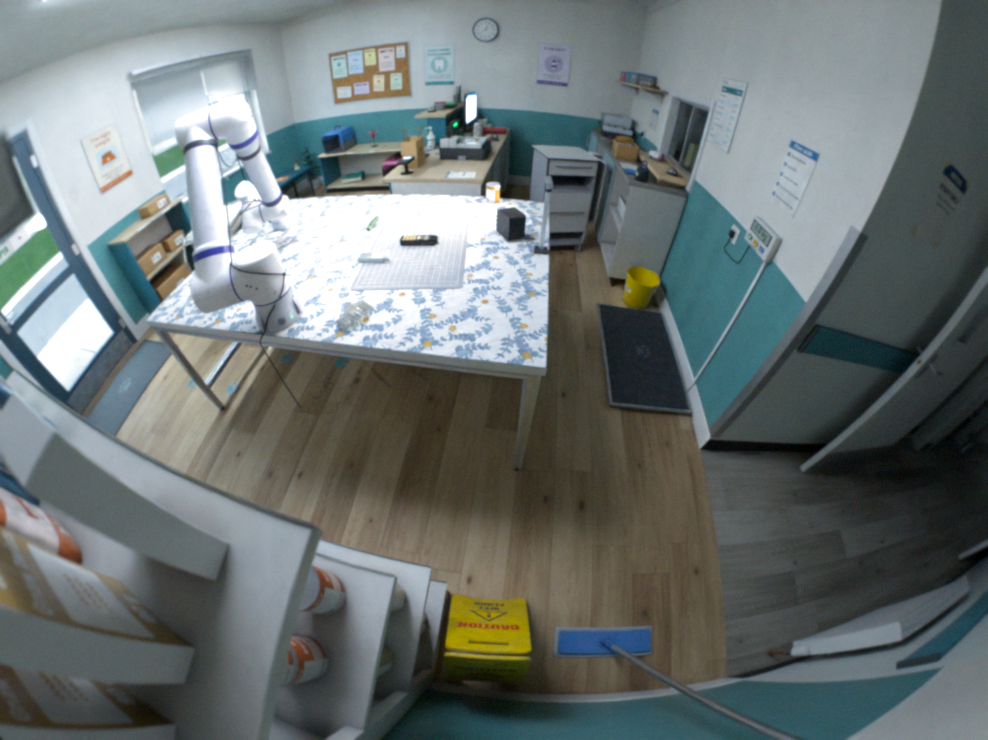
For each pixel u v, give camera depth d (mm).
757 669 863
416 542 1332
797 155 909
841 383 1151
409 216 1694
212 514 237
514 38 2802
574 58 2895
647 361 2023
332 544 813
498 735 499
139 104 1389
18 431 73
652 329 2230
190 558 174
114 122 1248
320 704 321
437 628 998
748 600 1096
